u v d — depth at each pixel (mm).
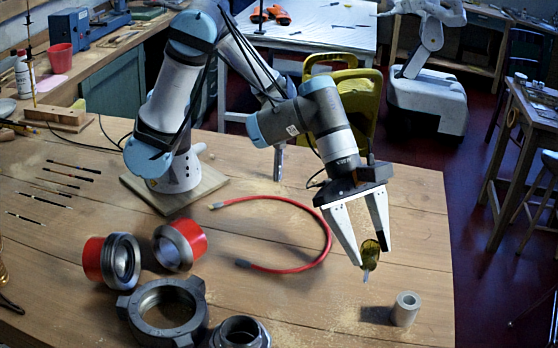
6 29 1677
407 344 669
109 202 949
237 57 807
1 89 1472
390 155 2873
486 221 2321
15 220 870
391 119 3014
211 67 3034
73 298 714
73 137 1179
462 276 1964
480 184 2634
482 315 1751
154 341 617
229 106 3359
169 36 673
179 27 665
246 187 1022
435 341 671
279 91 790
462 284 1920
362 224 928
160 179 956
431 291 769
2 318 647
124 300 666
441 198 1015
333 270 814
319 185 715
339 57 2100
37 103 1378
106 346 639
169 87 739
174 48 686
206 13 669
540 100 1826
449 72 4377
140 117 776
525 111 1744
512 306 1781
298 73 3987
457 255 2089
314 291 769
